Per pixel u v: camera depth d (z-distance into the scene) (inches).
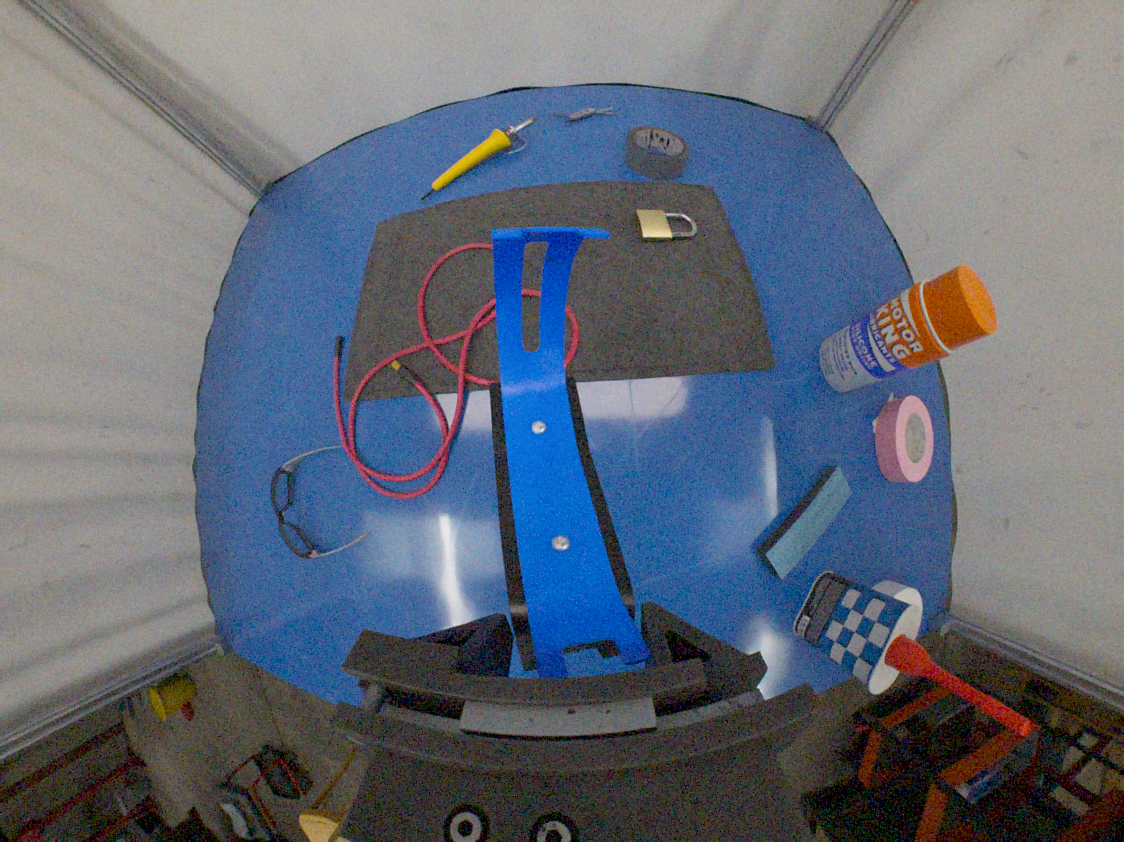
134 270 9.49
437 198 17.18
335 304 16.44
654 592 12.94
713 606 12.55
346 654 12.86
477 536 13.85
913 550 11.33
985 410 9.31
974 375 10.17
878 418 13.05
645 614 3.81
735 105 18.18
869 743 21.54
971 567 8.86
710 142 17.07
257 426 15.63
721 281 14.91
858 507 12.53
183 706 31.79
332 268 17.00
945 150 7.76
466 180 17.29
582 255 15.53
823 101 15.14
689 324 14.63
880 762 19.98
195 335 16.55
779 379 14.09
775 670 11.28
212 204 14.94
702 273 15.03
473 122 18.69
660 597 12.87
